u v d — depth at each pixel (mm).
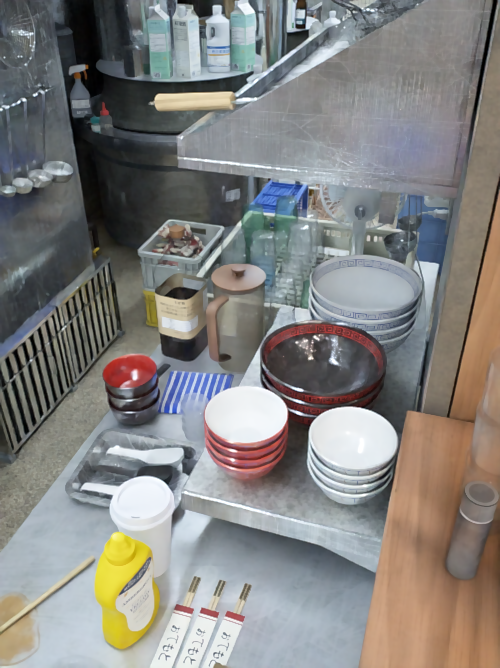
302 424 1012
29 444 2381
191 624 938
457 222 782
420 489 821
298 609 957
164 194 3227
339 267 1269
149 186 3219
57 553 1040
